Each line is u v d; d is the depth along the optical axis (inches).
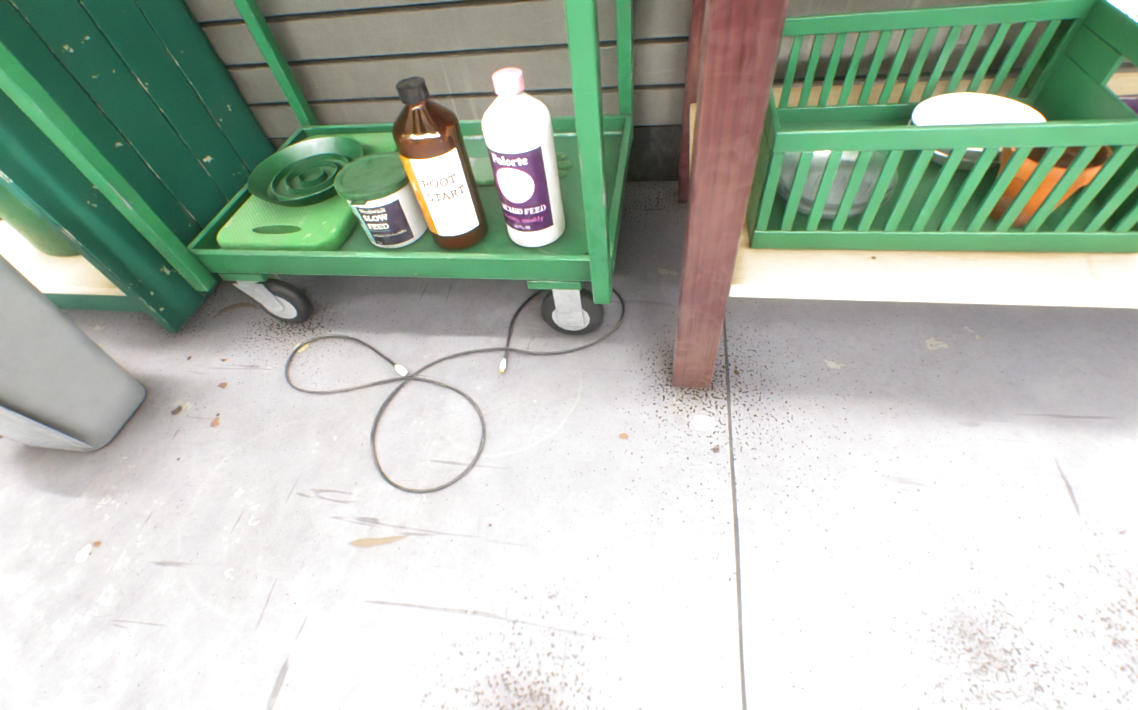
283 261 29.75
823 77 33.85
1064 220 20.26
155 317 35.13
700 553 23.02
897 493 23.72
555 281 27.77
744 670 20.06
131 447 30.50
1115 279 20.37
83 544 26.78
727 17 14.15
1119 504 22.34
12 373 25.52
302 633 22.77
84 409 29.10
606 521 24.43
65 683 22.57
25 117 27.11
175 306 36.05
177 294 36.16
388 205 28.01
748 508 24.06
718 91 15.74
